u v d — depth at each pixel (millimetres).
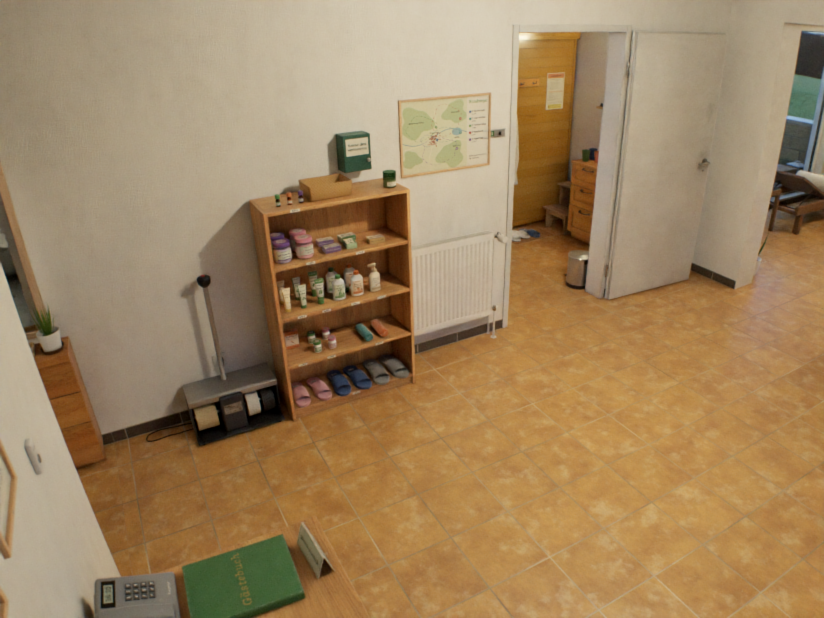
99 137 2643
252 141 2993
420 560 2518
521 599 2323
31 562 1125
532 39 5441
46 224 2674
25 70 2387
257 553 1609
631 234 4520
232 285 3249
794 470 2895
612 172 4283
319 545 1666
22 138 2486
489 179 3787
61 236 2728
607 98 4142
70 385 2813
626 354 3977
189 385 3305
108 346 3045
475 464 3058
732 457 3015
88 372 3044
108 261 2881
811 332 4160
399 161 3435
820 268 5212
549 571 2441
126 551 2565
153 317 3104
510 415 3420
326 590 1528
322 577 1566
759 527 2578
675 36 3934
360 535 2652
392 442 3234
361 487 2929
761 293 4766
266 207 2949
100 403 3141
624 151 4186
